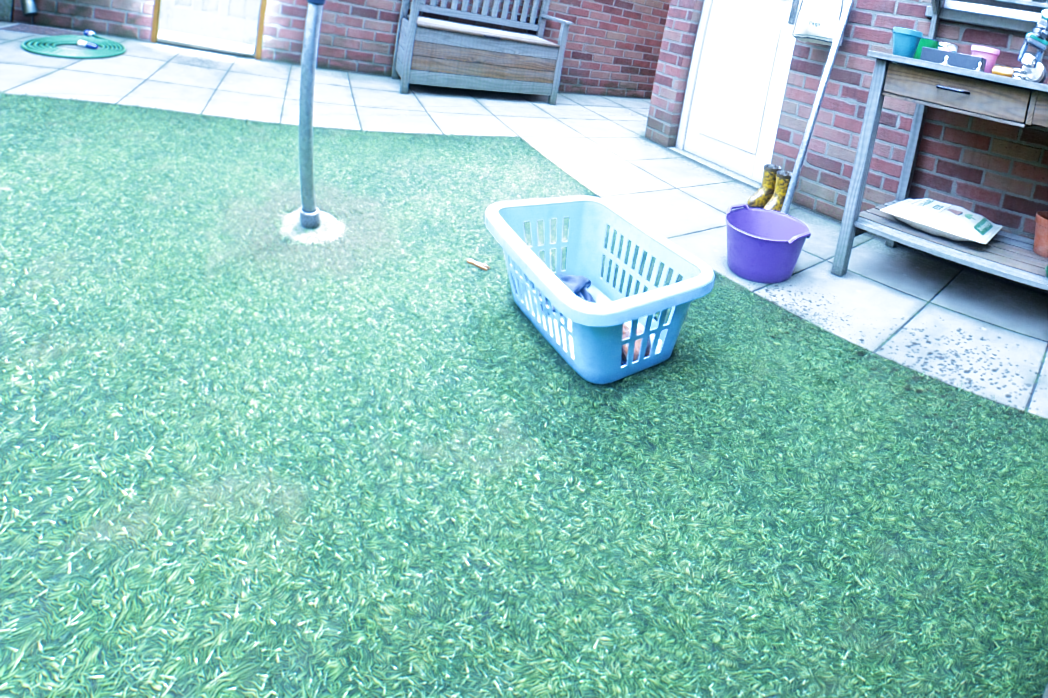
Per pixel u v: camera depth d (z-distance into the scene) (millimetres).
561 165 2023
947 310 1584
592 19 3903
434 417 497
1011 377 1191
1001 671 300
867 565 522
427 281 859
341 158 1160
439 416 507
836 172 2373
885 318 1453
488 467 465
